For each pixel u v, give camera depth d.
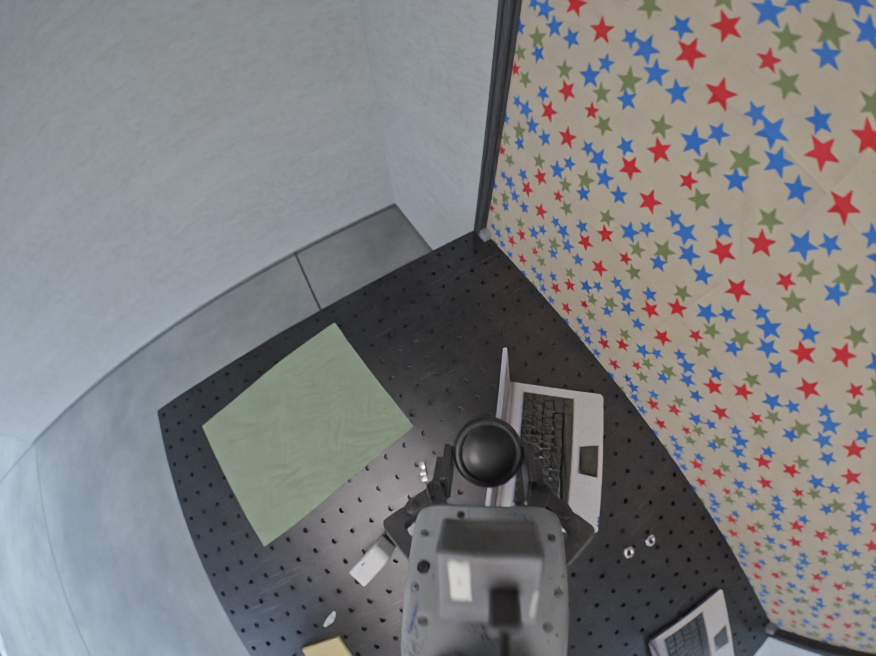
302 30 0.829
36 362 0.896
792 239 0.217
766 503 0.356
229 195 1.227
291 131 1.173
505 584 0.090
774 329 0.280
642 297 0.485
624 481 0.577
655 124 0.304
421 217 1.633
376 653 0.421
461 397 0.667
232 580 0.468
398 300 0.778
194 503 0.538
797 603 0.262
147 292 1.273
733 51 0.166
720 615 0.387
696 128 0.260
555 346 0.721
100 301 1.077
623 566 0.493
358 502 0.567
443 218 1.365
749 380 0.343
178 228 1.164
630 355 0.587
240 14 0.645
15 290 0.622
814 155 0.152
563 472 0.579
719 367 0.391
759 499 0.372
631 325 0.544
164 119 0.771
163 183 0.958
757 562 0.392
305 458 0.602
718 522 0.501
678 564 0.479
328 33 0.894
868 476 0.155
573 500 0.553
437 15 0.602
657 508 0.544
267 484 0.573
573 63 0.344
